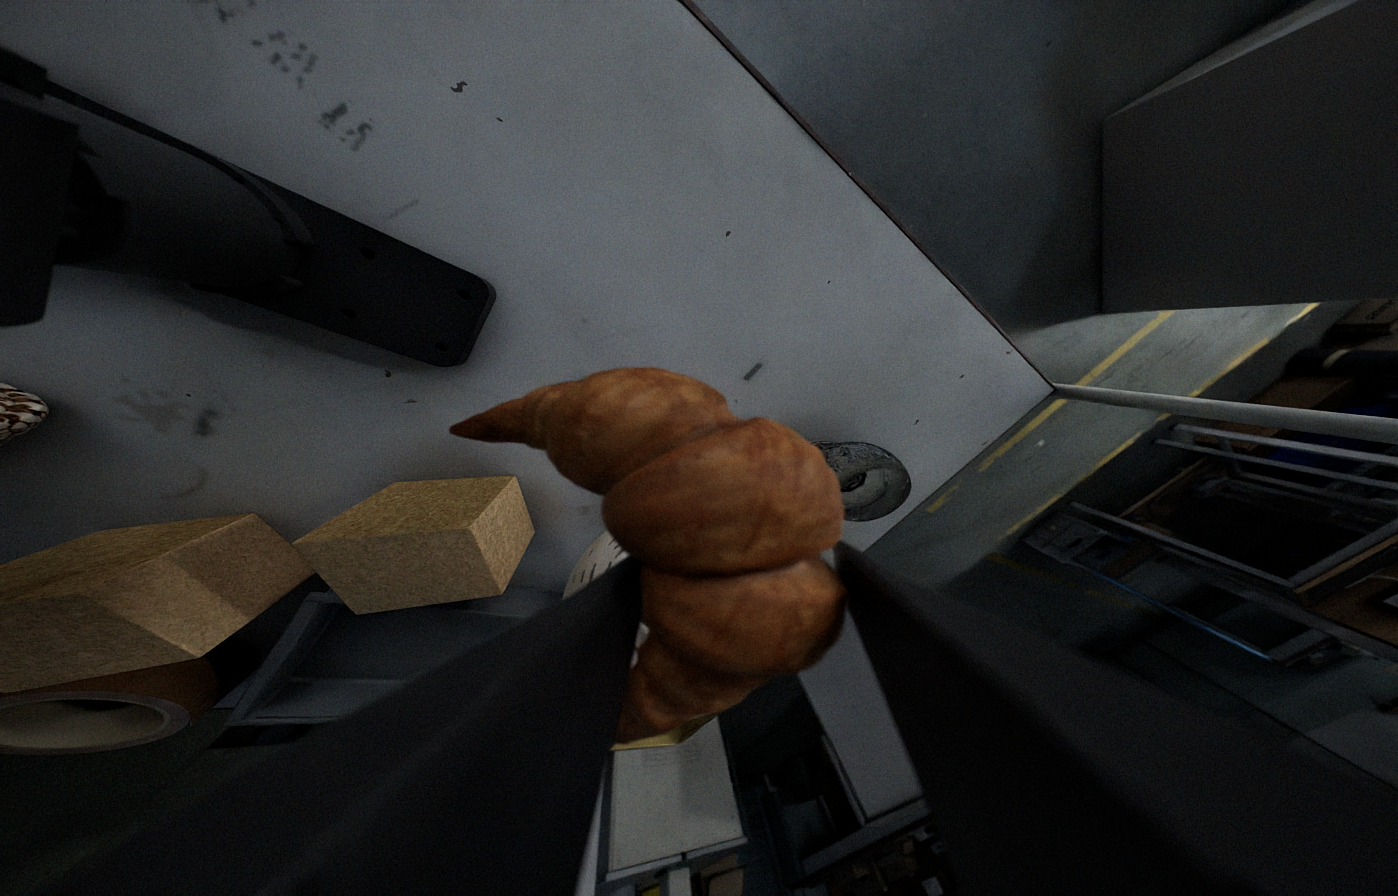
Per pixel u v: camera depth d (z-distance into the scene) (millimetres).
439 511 184
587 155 158
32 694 188
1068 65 785
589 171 161
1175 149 817
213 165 122
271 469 196
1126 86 839
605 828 1206
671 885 1146
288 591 217
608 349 206
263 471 196
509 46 135
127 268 107
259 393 176
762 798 3244
